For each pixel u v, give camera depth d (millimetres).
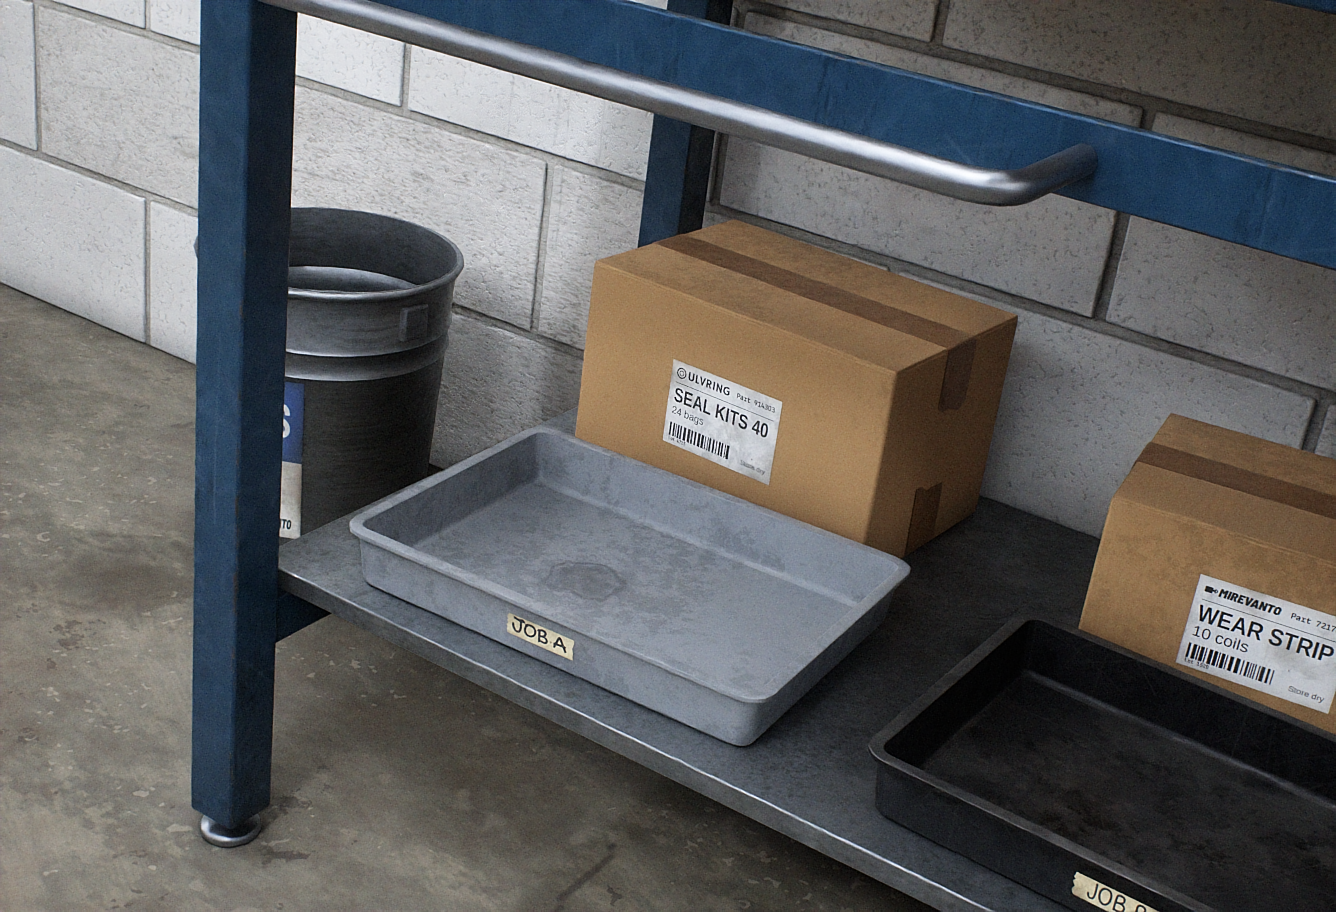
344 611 1308
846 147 793
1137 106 1470
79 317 2314
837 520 1407
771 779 1162
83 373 2157
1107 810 1170
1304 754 1211
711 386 1447
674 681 1193
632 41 955
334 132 1972
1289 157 1414
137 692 1559
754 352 1412
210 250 1185
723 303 1429
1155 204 824
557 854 1425
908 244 1621
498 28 1002
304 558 1352
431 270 1819
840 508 1402
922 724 1175
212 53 1129
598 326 1504
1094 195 839
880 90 884
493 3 999
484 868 1398
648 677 1205
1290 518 1277
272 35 1125
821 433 1393
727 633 1319
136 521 1838
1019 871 1085
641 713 1214
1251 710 1225
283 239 1196
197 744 1356
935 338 1414
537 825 1456
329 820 1429
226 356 1207
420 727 1563
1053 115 838
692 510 1441
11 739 1475
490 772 1515
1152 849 1136
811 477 1411
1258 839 1161
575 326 1864
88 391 2112
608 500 1482
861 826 1127
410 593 1301
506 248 1885
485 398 1965
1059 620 1409
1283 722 1214
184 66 2072
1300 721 1215
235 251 1172
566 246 1840
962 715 1236
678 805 1505
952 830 1105
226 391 1218
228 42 1119
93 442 1991
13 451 1947
